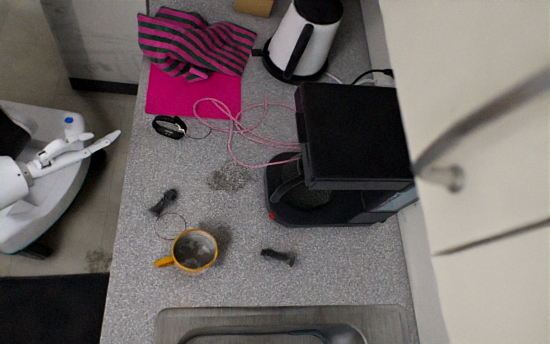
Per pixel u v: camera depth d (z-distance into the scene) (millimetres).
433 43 306
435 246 285
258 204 908
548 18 209
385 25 385
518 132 222
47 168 695
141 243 813
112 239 1662
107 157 1813
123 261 790
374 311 856
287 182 769
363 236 931
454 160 272
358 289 873
